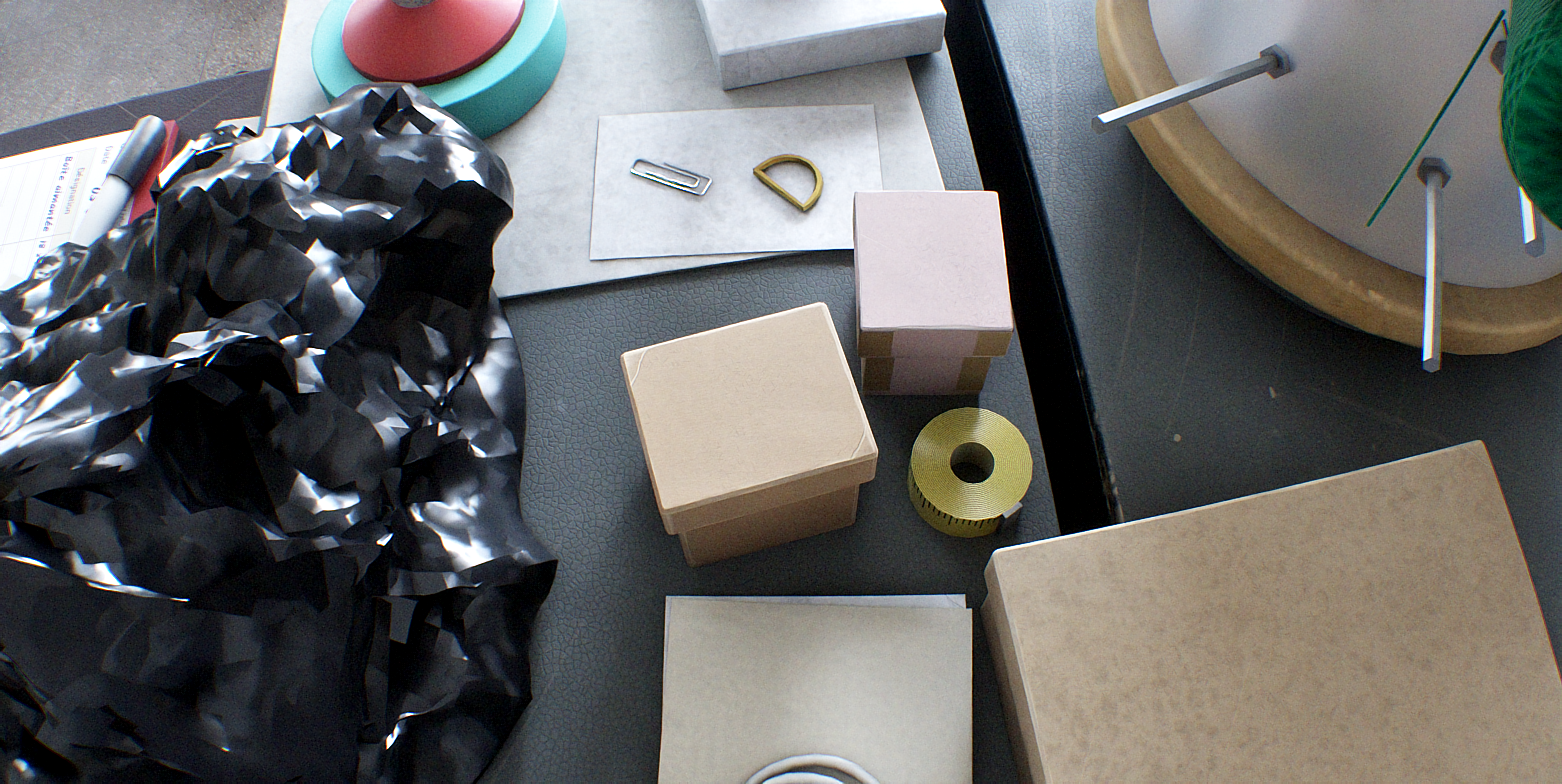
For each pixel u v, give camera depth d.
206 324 0.272
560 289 0.401
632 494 0.368
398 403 0.332
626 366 0.320
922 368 0.365
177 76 1.544
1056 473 0.437
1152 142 0.376
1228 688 0.288
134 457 0.242
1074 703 0.288
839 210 0.412
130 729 0.226
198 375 0.271
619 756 0.331
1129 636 0.295
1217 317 0.396
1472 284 0.340
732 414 0.314
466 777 0.322
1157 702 0.287
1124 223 0.413
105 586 0.227
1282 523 0.308
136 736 0.227
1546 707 0.280
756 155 0.423
